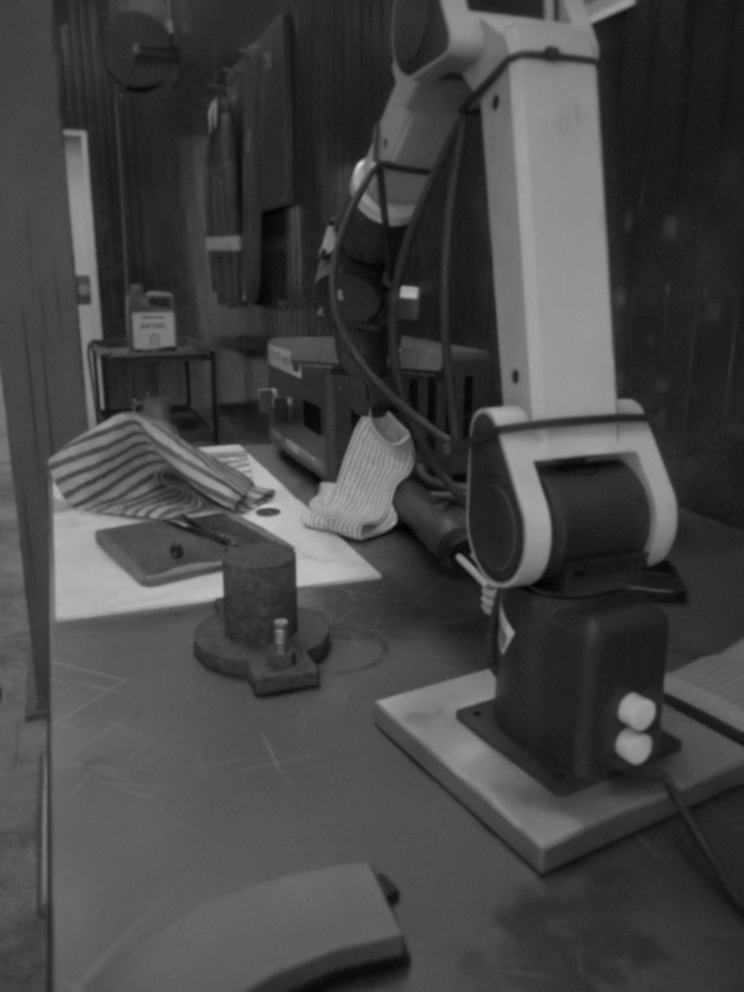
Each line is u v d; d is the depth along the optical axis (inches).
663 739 17.84
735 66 34.13
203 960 12.27
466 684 20.53
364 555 31.71
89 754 18.63
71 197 228.47
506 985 12.63
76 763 18.29
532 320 16.32
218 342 147.22
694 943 13.43
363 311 27.58
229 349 138.46
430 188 18.21
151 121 205.30
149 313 135.60
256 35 104.50
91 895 14.43
